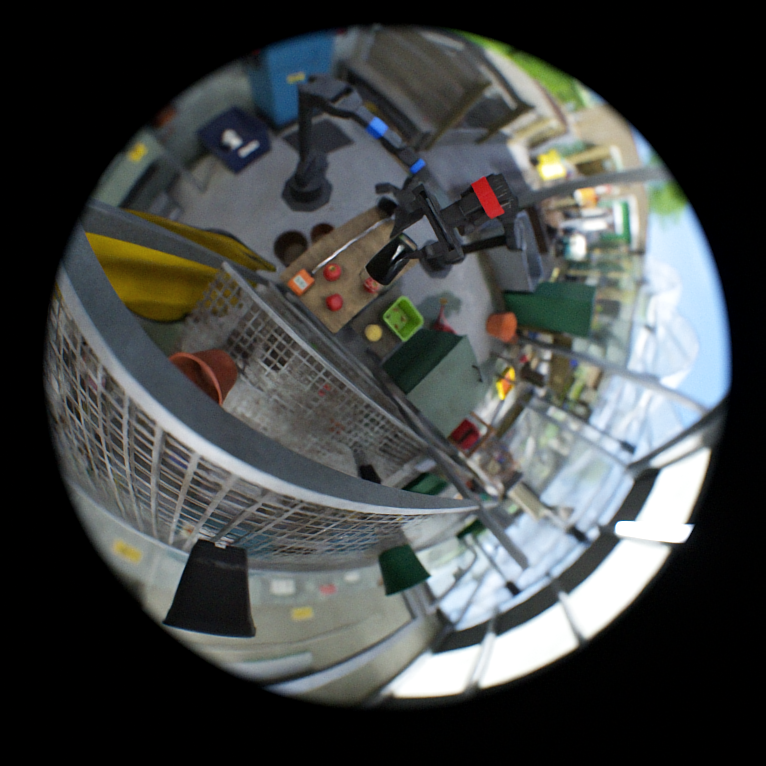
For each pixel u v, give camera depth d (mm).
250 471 67
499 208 137
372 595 1108
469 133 667
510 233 256
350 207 975
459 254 214
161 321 202
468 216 179
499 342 2221
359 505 116
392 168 899
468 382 878
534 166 1146
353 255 565
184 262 170
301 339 381
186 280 238
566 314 1193
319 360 417
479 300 1787
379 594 1166
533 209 1226
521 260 1268
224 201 551
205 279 322
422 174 250
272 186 668
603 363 937
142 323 508
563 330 1350
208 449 53
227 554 76
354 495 120
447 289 1574
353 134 622
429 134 611
